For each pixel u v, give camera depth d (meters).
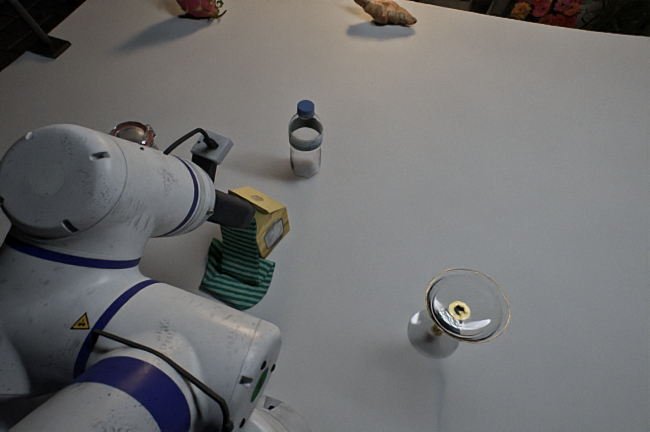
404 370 0.681
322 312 0.727
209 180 0.490
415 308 0.732
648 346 0.708
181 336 0.333
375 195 0.852
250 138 0.928
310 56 1.067
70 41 1.081
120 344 0.329
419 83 1.019
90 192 0.332
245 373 0.321
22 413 0.387
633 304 0.742
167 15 1.142
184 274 0.762
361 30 1.119
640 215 0.832
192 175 0.450
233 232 0.701
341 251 0.787
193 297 0.374
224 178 0.872
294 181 0.869
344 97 0.995
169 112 0.965
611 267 0.776
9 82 1.003
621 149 0.915
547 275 0.766
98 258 0.361
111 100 0.982
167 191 0.401
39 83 1.005
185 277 0.759
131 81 1.014
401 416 0.648
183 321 0.342
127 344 0.318
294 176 0.876
